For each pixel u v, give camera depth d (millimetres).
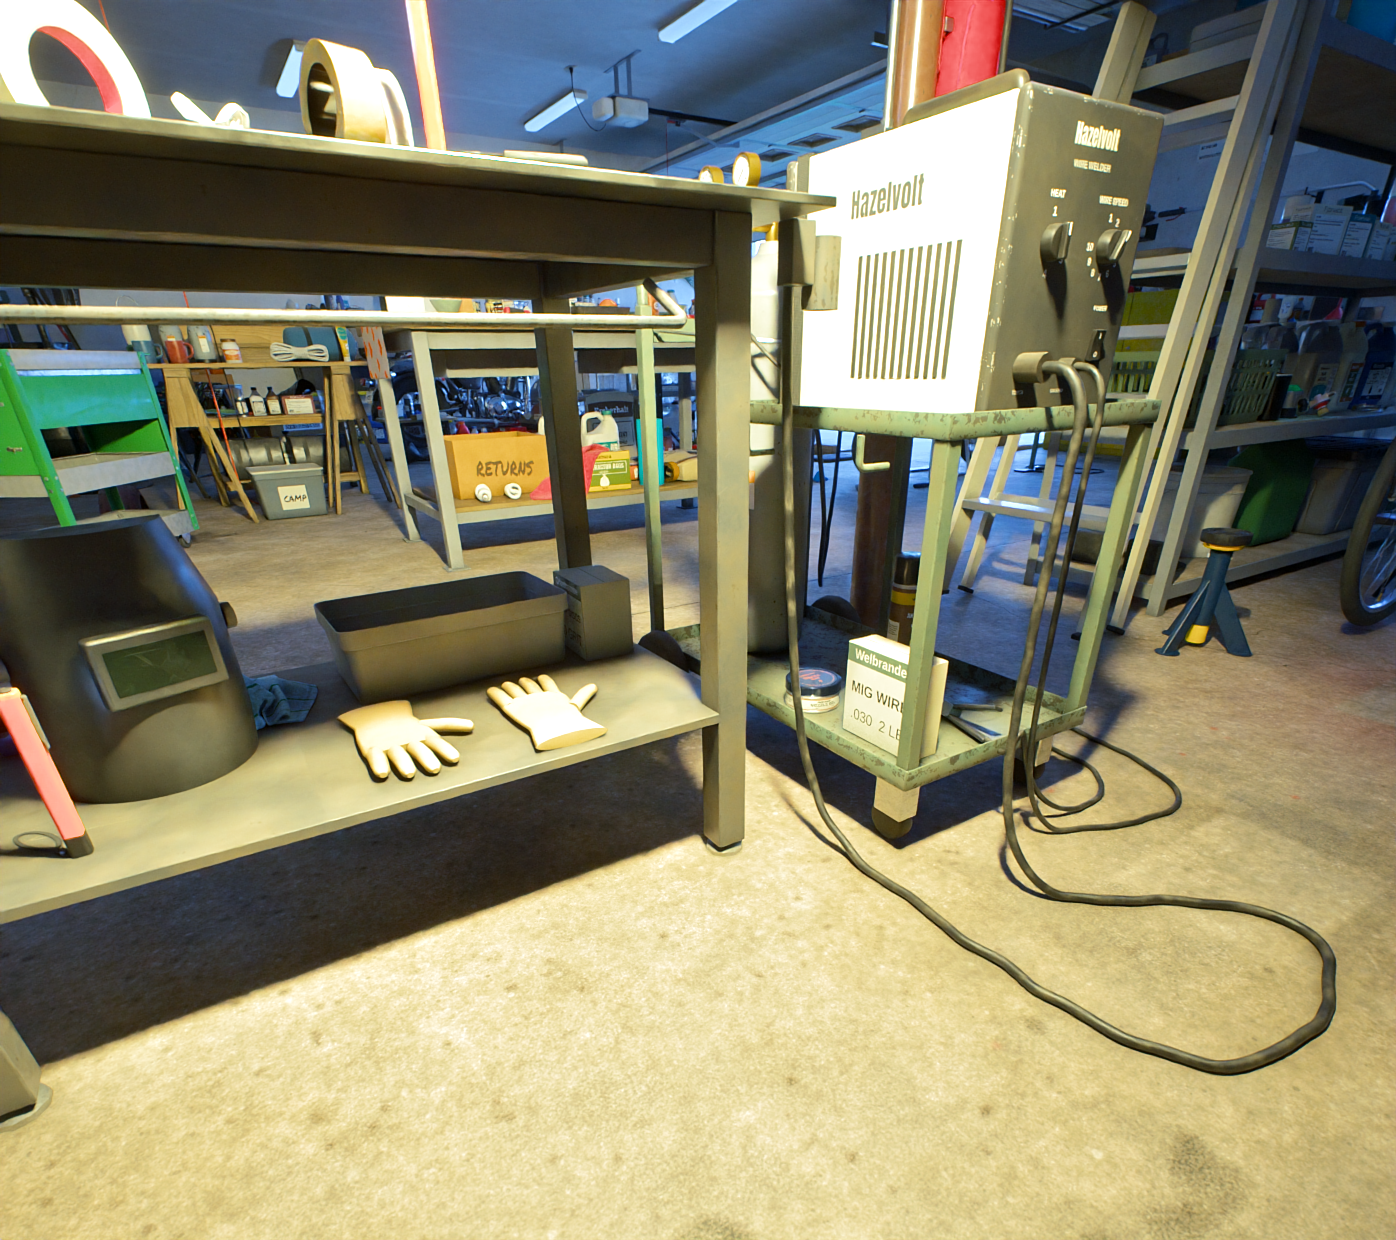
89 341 4604
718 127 7837
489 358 2968
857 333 1098
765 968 998
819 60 6136
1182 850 1221
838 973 987
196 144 554
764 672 1581
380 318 629
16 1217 718
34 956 1039
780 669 1595
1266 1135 774
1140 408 1076
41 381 2655
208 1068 868
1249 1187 726
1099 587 1223
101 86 703
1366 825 1277
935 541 968
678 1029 908
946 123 901
